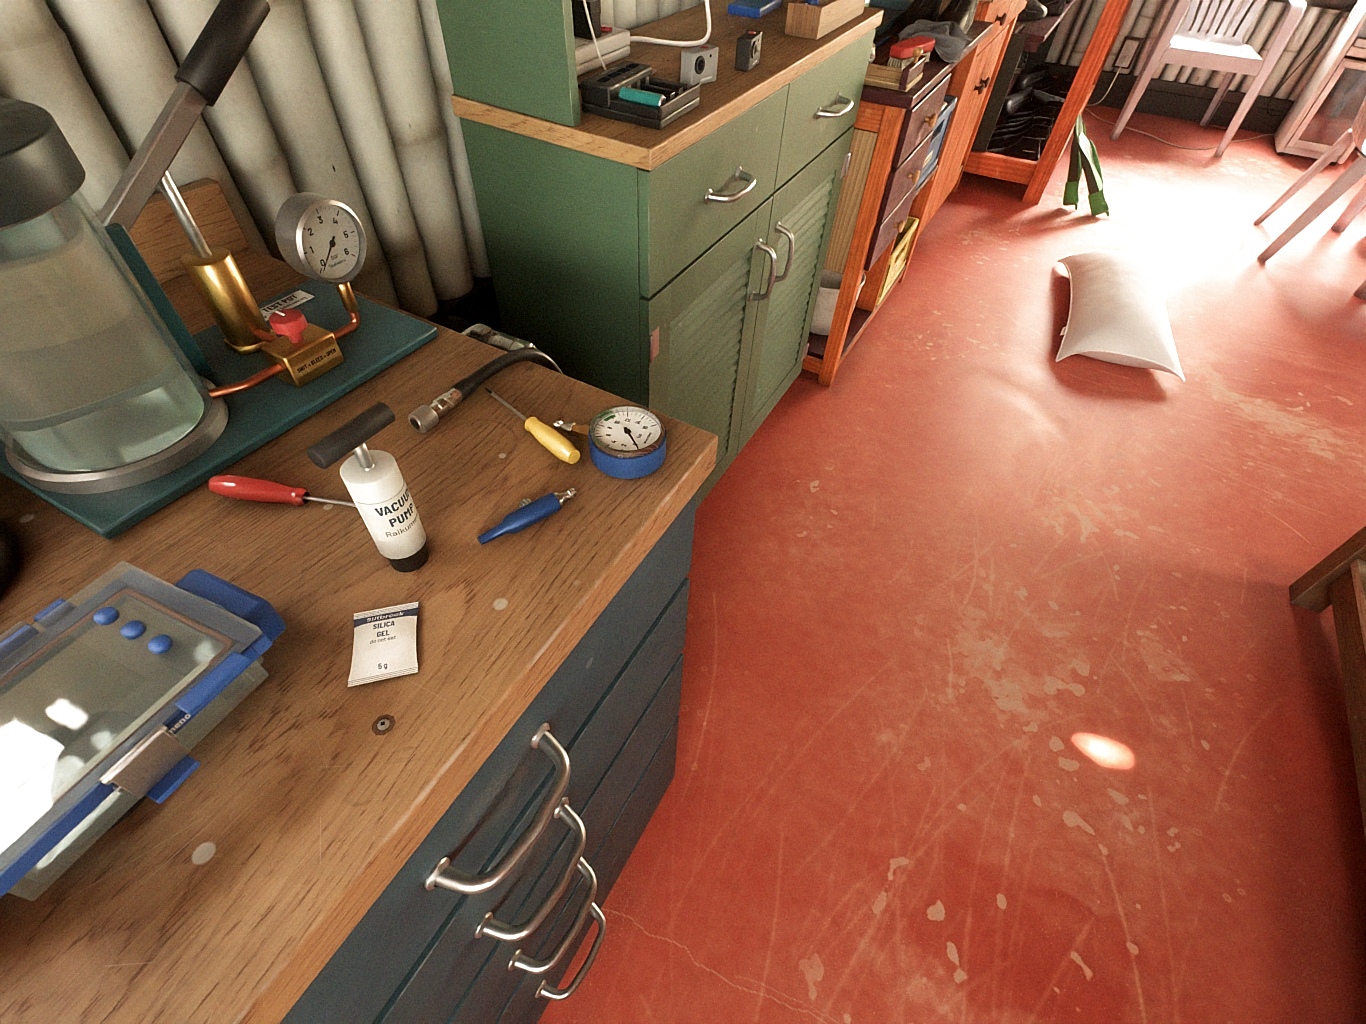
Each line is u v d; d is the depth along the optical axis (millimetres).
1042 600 1568
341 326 631
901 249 2482
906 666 1430
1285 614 1571
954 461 1895
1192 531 1741
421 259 1004
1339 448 1993
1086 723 1360
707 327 1241
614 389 1148
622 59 1080
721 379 1435
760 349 1583
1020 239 2890
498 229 1043
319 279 547
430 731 380
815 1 1198
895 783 1257
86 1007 292
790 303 1671
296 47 752
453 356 632
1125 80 4052
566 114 857
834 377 2129
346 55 803
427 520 489
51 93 592
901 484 1821
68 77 598
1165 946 1101
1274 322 2475
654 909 1099
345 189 864
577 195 927
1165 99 4027
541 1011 927
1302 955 1102
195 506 489
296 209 519
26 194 367
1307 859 1204
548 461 538
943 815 1222
